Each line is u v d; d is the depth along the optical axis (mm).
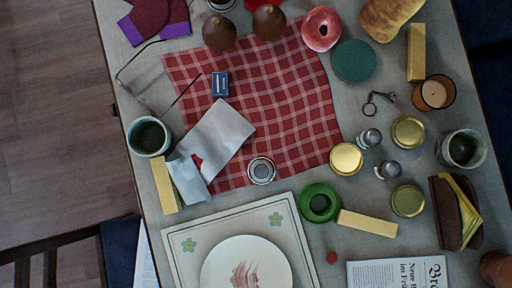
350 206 946
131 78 963
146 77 963
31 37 1721
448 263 939
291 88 962
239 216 941
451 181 911
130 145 876
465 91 962
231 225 940
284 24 915
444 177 926
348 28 970
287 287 916
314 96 960
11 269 1665
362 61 953
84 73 1712
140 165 951
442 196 898
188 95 960
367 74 952
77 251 1670
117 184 1686
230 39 911
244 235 918
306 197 945
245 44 967
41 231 1674
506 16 1286
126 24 966
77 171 1689
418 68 933
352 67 953
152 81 963
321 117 957
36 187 1685
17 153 1693
